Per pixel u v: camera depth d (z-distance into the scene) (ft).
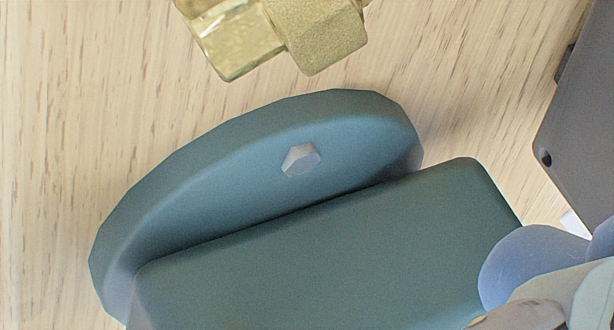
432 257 1.403
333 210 1.416
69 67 1.160
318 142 1.378
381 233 1.409
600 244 0.433
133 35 1.166
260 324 1.321
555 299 0.402
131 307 1.375
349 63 1.378
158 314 1.316
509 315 0.396
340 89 1.410
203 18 1.000
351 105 1.401
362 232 1.405
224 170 1.344
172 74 1.242
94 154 1.290
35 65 1.136
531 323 0.390
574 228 2.042
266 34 1.021
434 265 1.398
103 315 1.581
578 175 1.568
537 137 1.622
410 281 1.381
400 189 1.446
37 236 1.364
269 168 1.363
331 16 0.995
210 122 1.343
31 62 1.130
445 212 1.439
